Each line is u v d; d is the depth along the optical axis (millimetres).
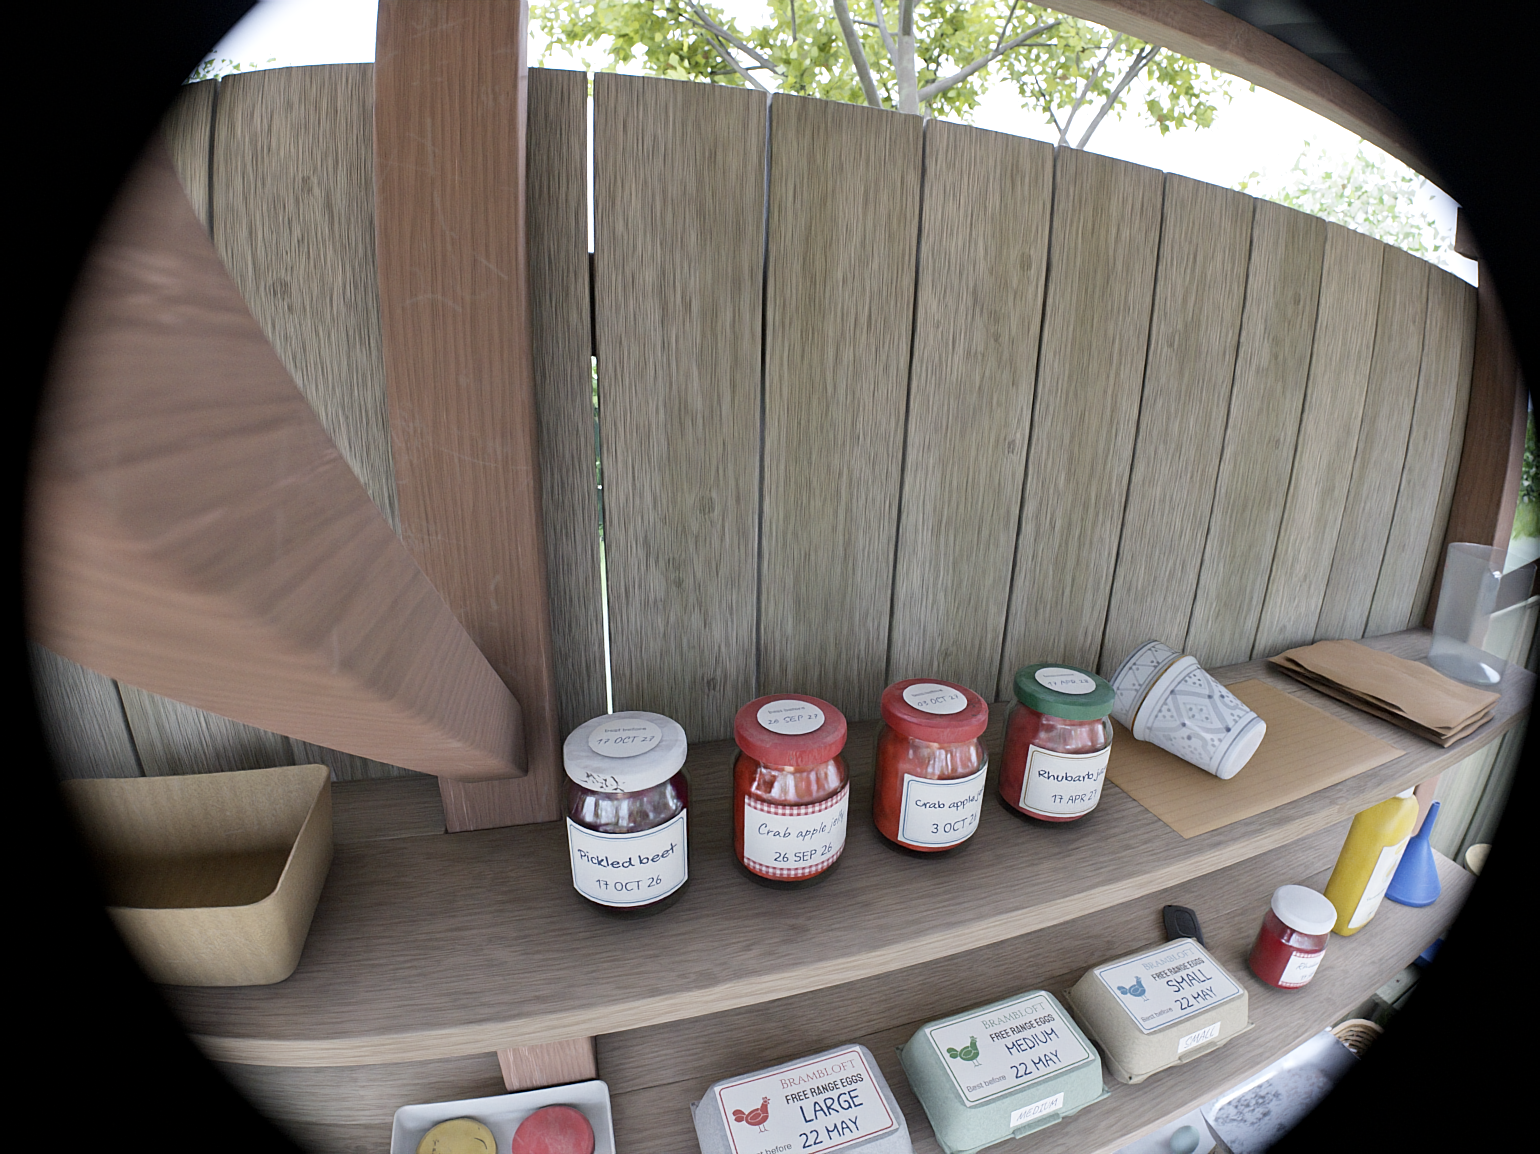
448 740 209
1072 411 555
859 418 500
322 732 165
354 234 373
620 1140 483
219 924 261
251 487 84
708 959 332
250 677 105
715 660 521
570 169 399
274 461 91
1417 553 779
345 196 366
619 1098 519
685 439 467
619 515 468
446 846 402
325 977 298
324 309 380
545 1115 484
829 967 335
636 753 343
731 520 493
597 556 472
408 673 160
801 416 487
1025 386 535
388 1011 285
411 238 322
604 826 335
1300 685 652
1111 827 440
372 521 138
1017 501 563
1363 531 726
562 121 390
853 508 520
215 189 340
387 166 309
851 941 347
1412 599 803
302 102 342
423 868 382
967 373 517
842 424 498
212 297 72
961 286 496
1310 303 606
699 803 459
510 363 354
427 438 351
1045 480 566
